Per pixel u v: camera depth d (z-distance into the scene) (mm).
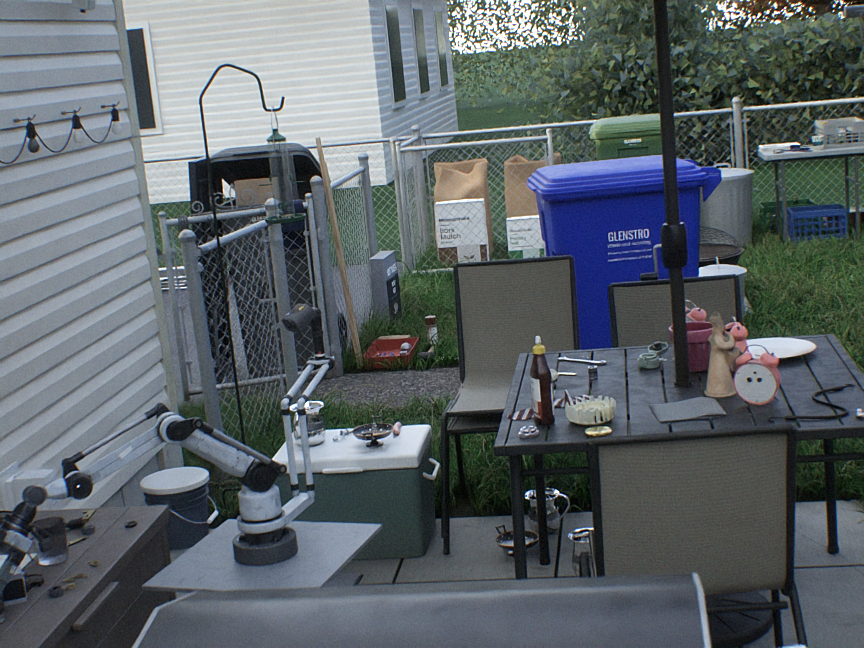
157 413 3153
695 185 6315
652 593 1517
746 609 3117
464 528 4871
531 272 4946
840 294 7777
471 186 10437
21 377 4224
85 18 4929
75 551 3333
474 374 4965
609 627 1461
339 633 1511
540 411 3527
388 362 7378
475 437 5604
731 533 3009
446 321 8241
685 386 3780
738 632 3761
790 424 2881
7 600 3025
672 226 3686
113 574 3216
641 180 6289
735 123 10522
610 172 6330
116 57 5235
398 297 8516
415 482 4567
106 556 3278
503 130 10782
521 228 10013
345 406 6288
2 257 4153
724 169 9969
